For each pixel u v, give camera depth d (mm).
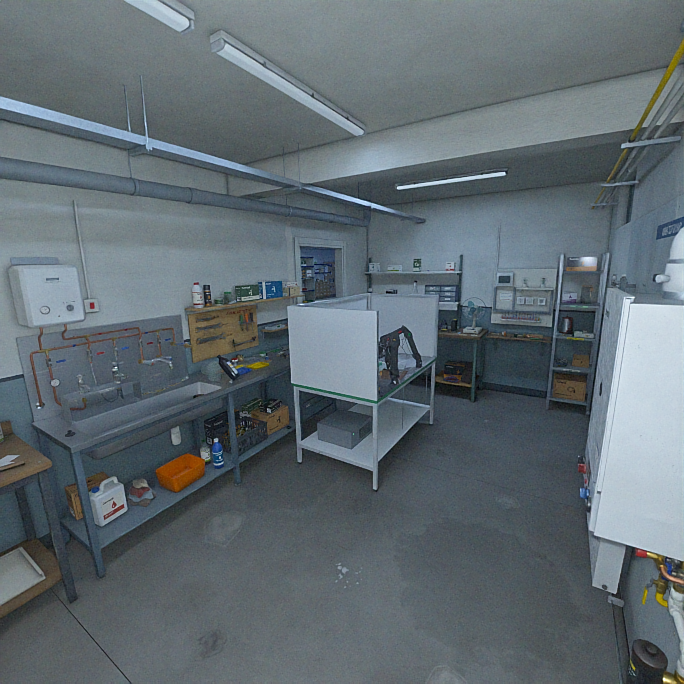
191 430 3199
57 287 2054
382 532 2422
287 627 1780
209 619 1826
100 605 1904
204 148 2677
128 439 2173
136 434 2214
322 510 2658
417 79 1738
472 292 4987
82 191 2300
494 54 1528
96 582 2050
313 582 2042
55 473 2310
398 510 2639
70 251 2276
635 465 944
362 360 2680
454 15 1279
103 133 1538
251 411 3533
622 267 3003
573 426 3902
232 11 1234
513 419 4124
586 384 4140
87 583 2042
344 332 2723
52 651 1658
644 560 1500
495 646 1659
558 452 3377
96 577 2084
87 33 1313
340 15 1271
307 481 3026
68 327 2307
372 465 2843
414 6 1231
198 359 3182
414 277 5403
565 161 3200
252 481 3040
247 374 3105
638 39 1410
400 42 1439
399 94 1893
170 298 2911
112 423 2364
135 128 2247
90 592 1983
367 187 4189
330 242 4802
